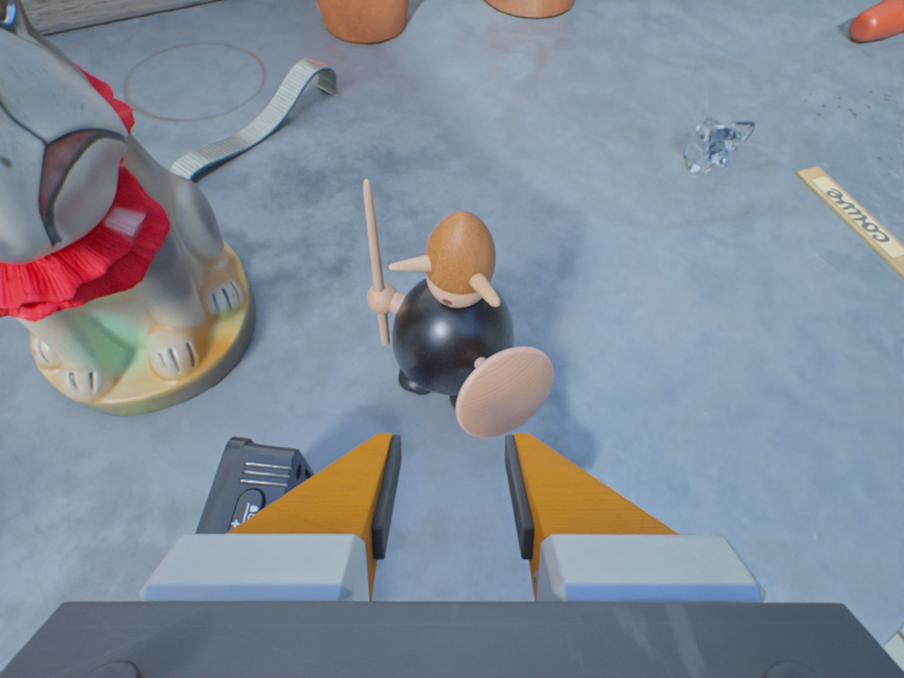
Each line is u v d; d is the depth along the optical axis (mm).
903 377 251
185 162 294
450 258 156
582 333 254
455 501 207
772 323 264
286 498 86
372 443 108
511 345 201
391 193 299
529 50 391
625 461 220
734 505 212
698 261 284
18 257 122
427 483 210
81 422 216
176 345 207
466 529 201
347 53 375
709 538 72
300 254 271
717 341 256
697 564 67
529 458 102
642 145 336
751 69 394
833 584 198
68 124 118
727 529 207
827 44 421
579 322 257
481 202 299
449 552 196
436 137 329
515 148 327
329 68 333
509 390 166
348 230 282
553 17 420
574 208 301
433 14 412
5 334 236
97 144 128
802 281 280
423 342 186
